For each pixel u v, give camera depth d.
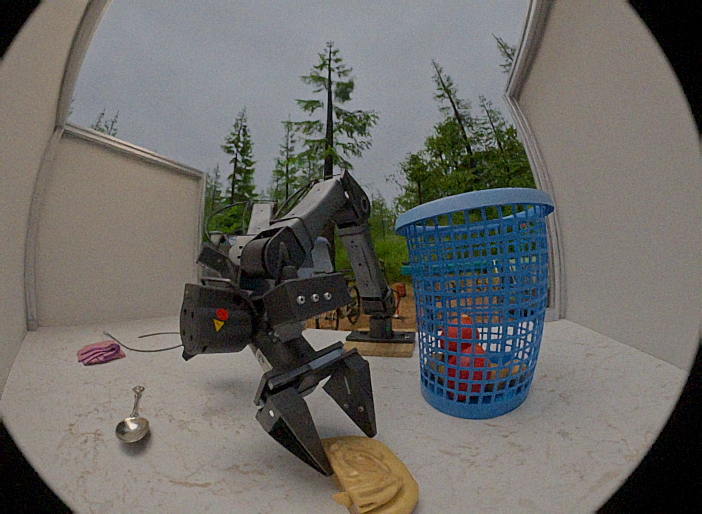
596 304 0.256
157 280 0.813
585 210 0.302
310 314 0.159
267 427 0.146
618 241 0.194
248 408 0.258
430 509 0.075
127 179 0.685
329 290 0.184
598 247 0.262
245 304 0.207
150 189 0.805
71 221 0.438
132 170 0.705
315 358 0.193
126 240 0.683
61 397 0.098
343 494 0.088
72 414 0.087
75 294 0.429
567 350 0.242
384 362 0.429
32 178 0.219
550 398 0.154
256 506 0.086
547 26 0.181
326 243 6.573
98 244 0.554
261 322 0.219
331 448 0.138
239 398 0.284
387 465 0.124
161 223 0.863
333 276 0.196
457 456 0.132
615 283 0.199
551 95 0.311
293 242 0.275
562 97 0.271
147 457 0.101
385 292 0.541
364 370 0.202
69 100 0.257
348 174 0.407
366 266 0.489
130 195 0.704
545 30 0.197
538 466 0.068
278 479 0.126
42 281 0.299
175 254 0.928
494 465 0.099
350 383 0.197
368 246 0.474
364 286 0.517
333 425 0.227
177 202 0.956
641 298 0.118
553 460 0.063
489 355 0.189
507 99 0.514
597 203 0.254
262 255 0.243
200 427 0.189
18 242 0.173
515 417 0.156
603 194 0.229
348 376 0.199
